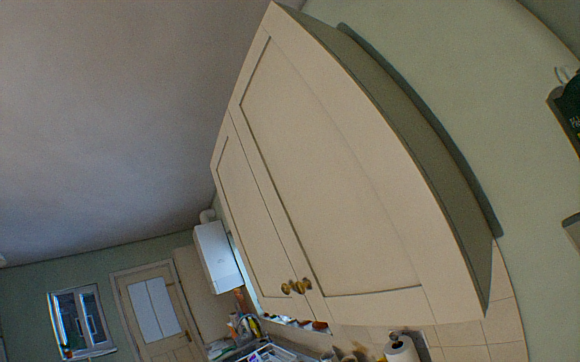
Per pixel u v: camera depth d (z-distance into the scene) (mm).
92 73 511
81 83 511
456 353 365
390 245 264
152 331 1851
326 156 343
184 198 1837
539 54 176
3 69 244
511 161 278
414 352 418
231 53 766
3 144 409
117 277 1950
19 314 939
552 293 186
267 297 645
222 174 815
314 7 625
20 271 1180
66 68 426
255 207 586
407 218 232
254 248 668
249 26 679
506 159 287
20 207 718
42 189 760
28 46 269
